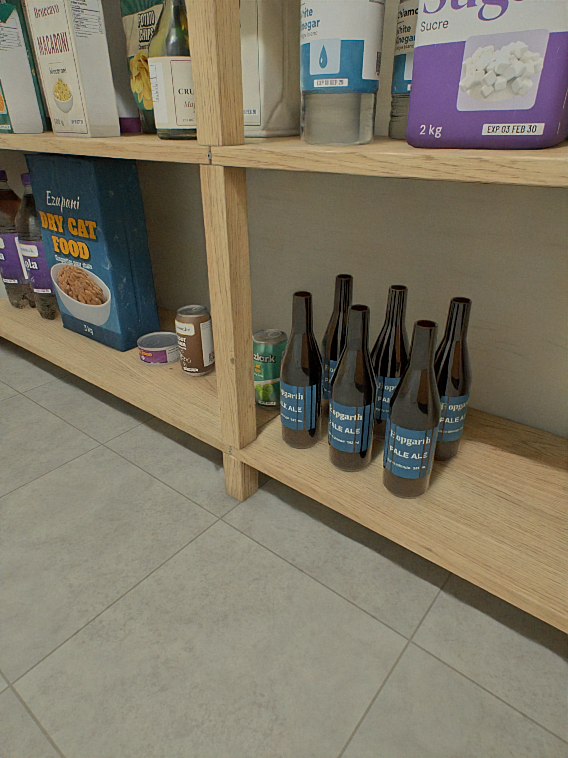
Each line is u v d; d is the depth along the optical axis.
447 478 0.659
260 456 0.705
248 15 0.666
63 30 0.709
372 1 0.468
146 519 0.736
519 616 0.591
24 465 0.854
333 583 0.632
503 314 0.745
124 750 0.471
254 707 0.503
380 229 0.820
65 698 0.513
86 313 1.048
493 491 0.636
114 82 0.937
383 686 0.520
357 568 0.653
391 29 0.701
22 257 1.196
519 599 0.504
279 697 0.511
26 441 0.918
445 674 0.531
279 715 0.496
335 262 0.900
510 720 0.492
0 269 1.214
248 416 0.711
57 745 0.476
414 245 0.793
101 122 0.763
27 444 0.909
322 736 0.479
